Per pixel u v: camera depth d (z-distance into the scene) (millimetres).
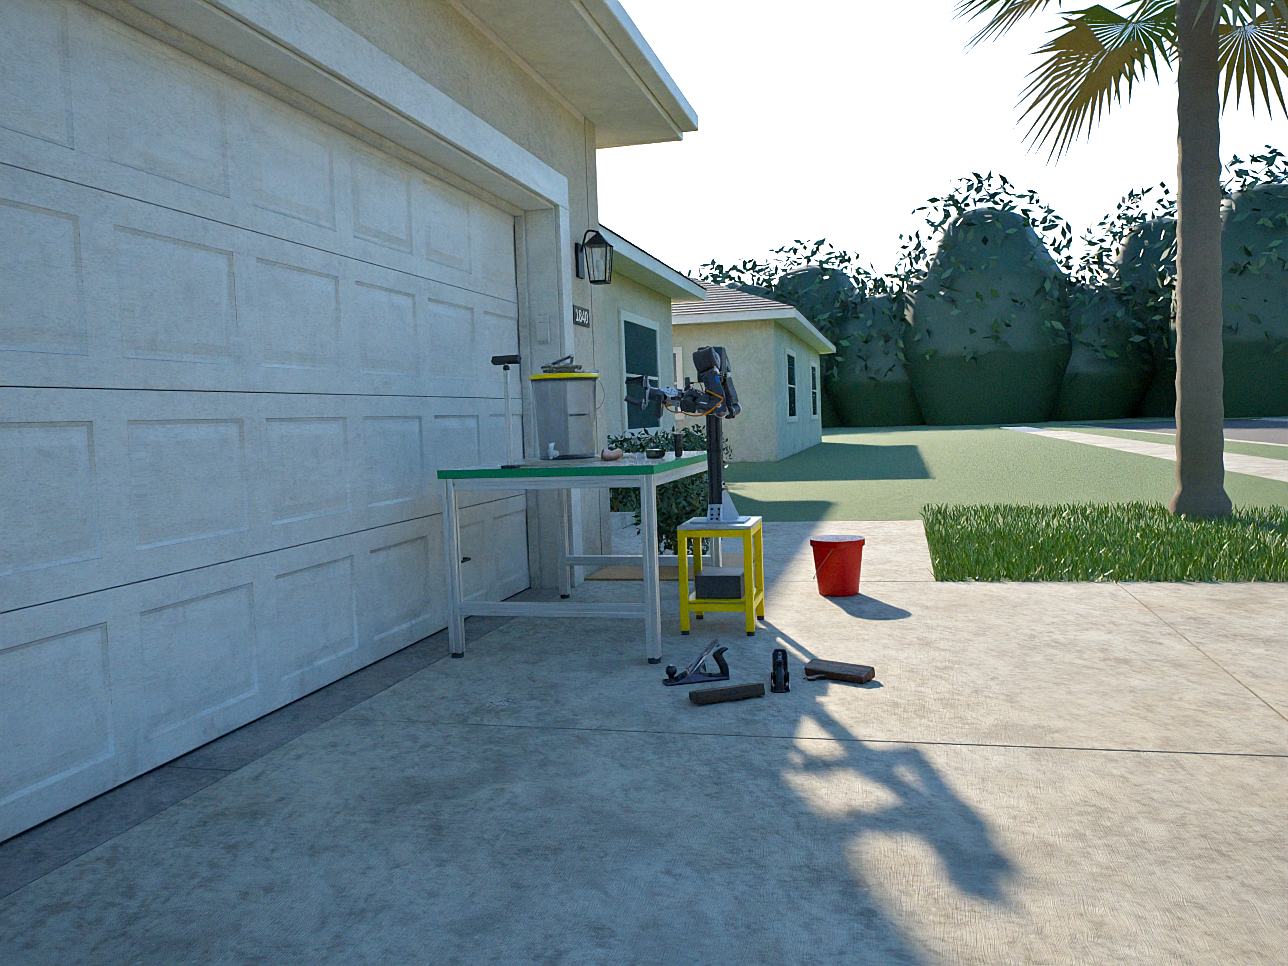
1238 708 2978
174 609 2868
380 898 1980
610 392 12151
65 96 2522
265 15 2921
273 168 3363
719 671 3650
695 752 2779
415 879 2059
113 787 2620
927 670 3554
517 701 3353
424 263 4433
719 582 4281
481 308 5033
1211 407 7523
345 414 3768
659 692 3400
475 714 3220
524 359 5525
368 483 3935
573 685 3531
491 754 2824
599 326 6246
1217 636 3886
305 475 3506
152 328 2797
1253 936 1713
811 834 2209
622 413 12610
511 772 2673
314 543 3549
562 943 1785
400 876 2075
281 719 3238
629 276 12962
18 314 2365
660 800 2439
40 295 2428
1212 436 7531
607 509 6329
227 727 3072
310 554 3524
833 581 5019
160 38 2827
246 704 3164
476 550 4910
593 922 1856
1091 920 1792
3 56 2336
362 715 3253
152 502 2782
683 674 3540
